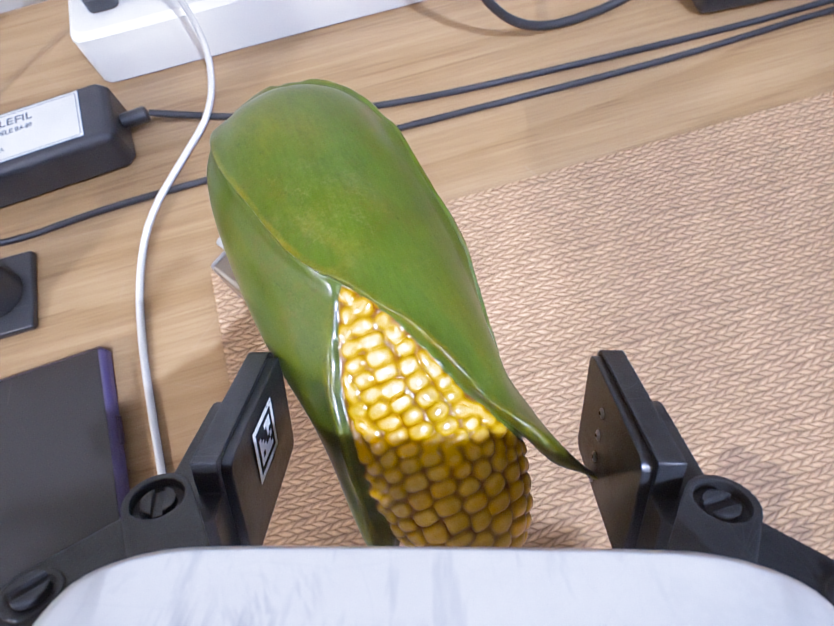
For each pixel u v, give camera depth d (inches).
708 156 10.71
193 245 10.89
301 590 2.52
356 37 12.58
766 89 11.39
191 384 9.87
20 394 9.62
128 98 12.36
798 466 8.61
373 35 12.57
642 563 2.60
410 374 4.61
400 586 2.52
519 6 12.62
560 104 11.56
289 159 4.99
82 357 9.79
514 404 4.81
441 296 4.84
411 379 4.59
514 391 5.06
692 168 10.64
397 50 12.37
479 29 12.44
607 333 9.57
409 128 11.49
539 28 11.94
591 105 11.51
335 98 5.55
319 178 4.89
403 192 5.23
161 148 11.80
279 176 4.94
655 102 11.44
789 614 2.38
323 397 4.76
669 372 9.26
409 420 4.57
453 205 10.67
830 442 8.71
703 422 8.94
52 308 10.59
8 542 8.74
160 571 2.64
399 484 4.65
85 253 10.98
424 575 2.57
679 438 4.46
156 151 11.78
